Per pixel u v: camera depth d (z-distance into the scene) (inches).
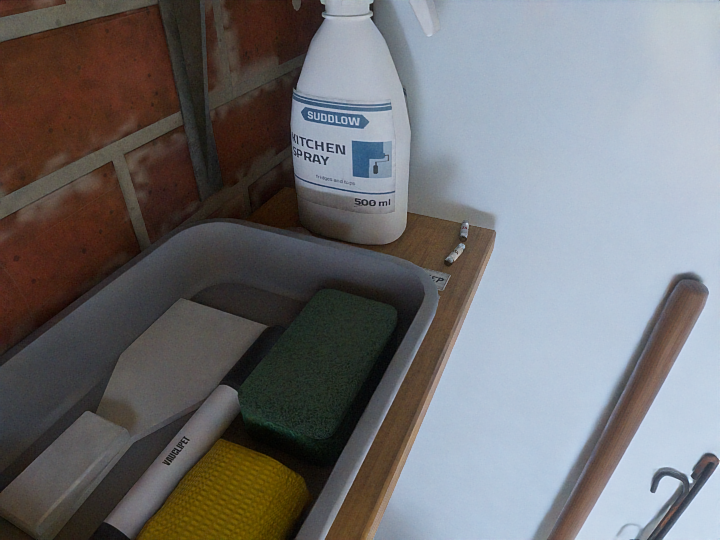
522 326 18.75
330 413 8.49
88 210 10.96
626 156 13.90
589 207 15.17
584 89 13.41
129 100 11.21
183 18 11.62
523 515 25.42
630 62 12.59
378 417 7.90
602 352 17.89
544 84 13.77
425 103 15.52
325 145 13.46
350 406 9.04
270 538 7.13
